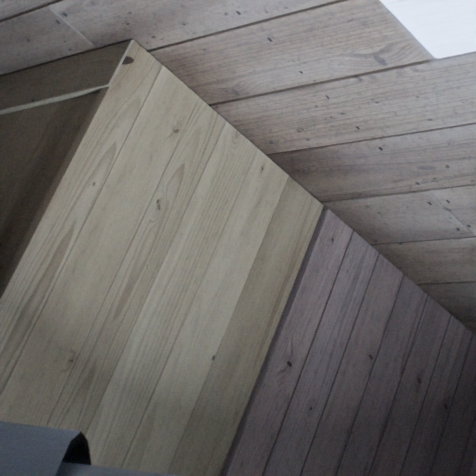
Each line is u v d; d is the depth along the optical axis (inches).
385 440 98.01
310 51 80.18
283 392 90.89
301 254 94.94
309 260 95.48
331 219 98.13
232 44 82.87
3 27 92.61
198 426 84.41
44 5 88.18
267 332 90.84
